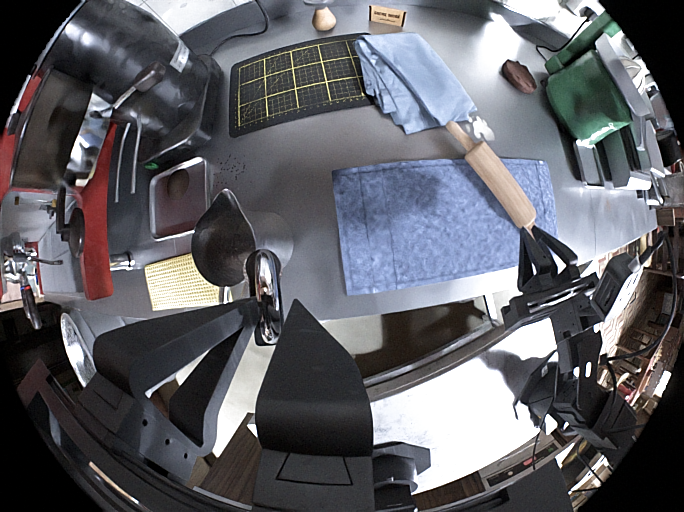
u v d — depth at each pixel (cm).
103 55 7.8
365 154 31.2
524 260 20.9
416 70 28.1
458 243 30.3
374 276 31.4
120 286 36.1
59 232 10.0
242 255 32.7
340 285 32.2
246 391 131.2
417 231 30.7
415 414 34.6
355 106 30.6
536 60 26.6
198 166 32.8
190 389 6.0
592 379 8.4
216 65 28.9
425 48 27.3
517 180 29.0
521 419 31.9
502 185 25.8
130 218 35.0
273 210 32.4
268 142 32.1
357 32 30.0
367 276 31.4
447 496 43.0
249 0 23.7
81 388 177.6
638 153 12.8
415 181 30.4
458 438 34.2
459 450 34.3
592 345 10.2
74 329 45.7
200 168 32.8
